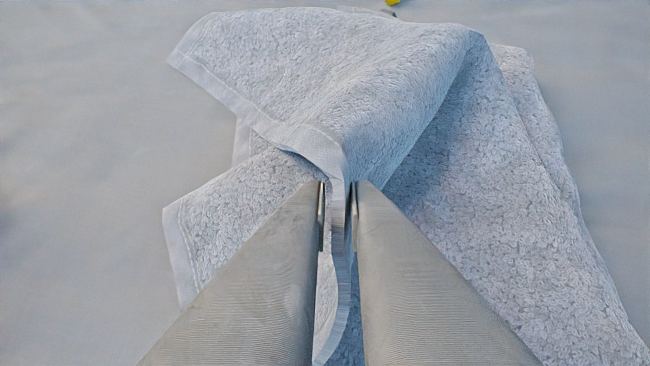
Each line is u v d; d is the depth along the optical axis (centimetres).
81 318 17.4
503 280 15.6
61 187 20.0
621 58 22.1
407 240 9.3
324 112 12.9
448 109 17.9
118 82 22.6
